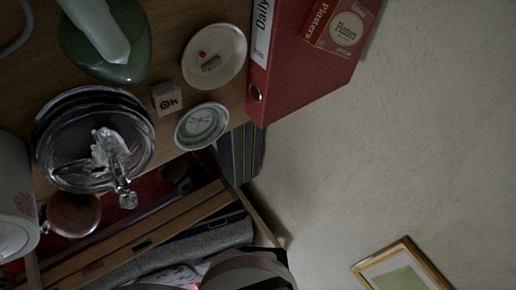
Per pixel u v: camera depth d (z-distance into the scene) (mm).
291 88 387
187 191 1850
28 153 238
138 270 1401
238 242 1581
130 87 281
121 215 1948
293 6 265
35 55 193
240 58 327
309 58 359
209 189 1653
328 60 396
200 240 1503
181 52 287
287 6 260
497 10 252
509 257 362
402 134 494
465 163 388
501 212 352
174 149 409
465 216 424
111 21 165
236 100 410
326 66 406
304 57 349
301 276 1642
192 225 1579
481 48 289
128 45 185
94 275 1305
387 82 471
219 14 278
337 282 1148
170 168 1627
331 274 1170
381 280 784
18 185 194
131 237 1451
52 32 189
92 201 314
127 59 195
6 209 167
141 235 1467
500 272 387
